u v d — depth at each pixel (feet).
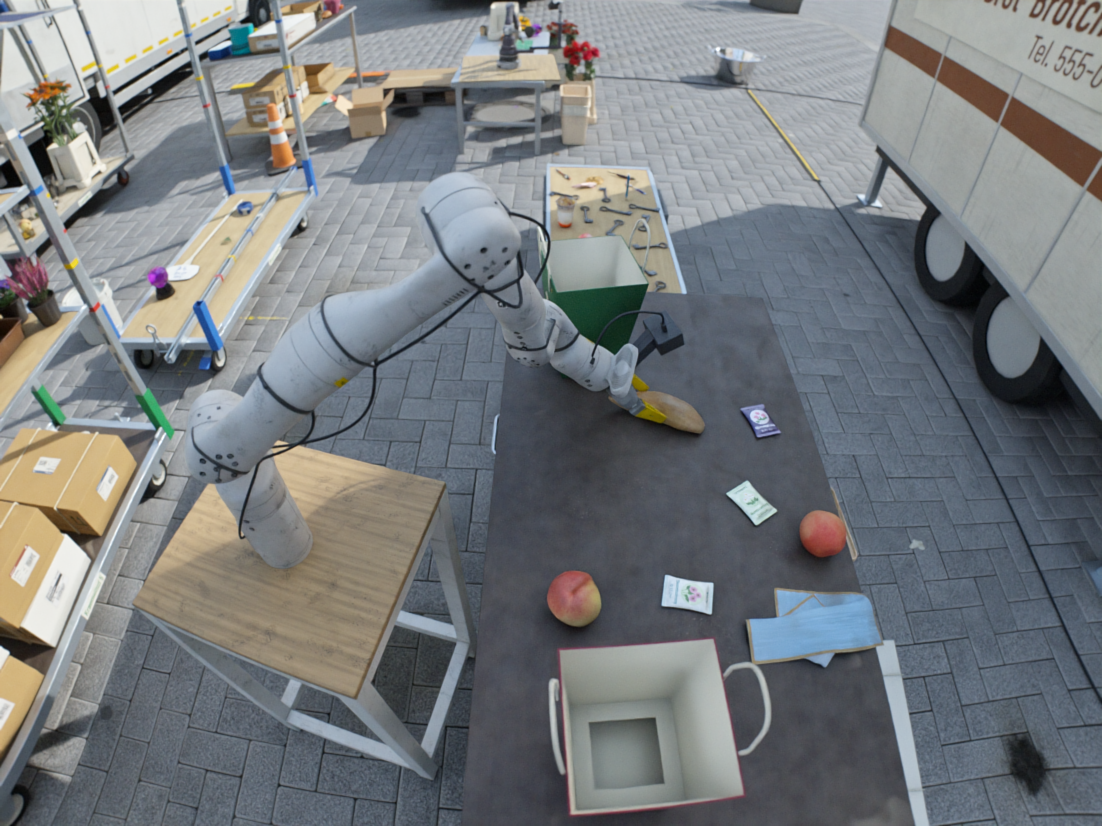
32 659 4.259
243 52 11.252
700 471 3.559
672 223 10.742
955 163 8.105
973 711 4.686
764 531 3.261
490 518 3.320
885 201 11.955
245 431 2.165
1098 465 6.780
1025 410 7.528
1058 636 5.127
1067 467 6.761
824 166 13.035
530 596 2.994
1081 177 5.560
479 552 6.080
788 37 23.605
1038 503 6.368
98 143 13.763
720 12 26.721
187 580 2.859
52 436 5.502
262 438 2.217
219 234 9.268
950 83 7.934
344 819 4.207
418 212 1.999
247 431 2.168
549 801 2.297
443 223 1.905
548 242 2.511
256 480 2.529
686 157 12.906
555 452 3.654
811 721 2.506
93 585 4.858
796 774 2.335
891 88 9.789
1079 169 5.578
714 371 4.171
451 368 7.963
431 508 3.236
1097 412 5.432
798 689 2.622
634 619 2.907
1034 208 6.421
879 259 10.186
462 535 6.198
